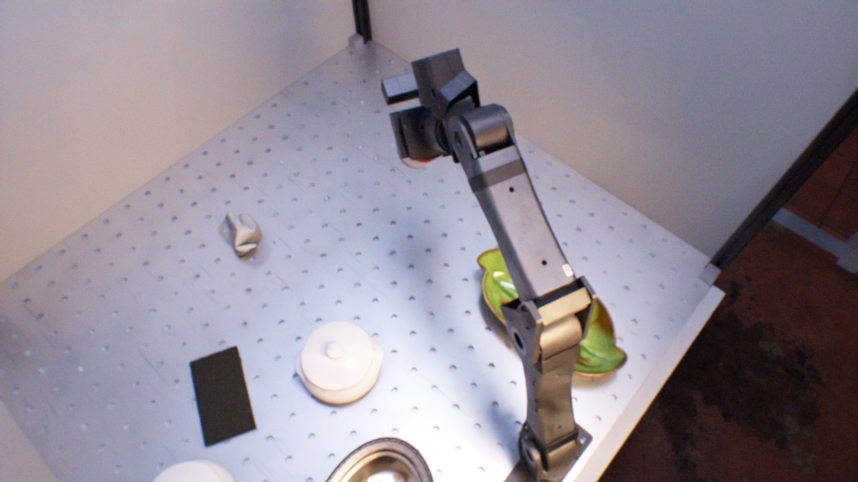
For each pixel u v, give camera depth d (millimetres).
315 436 979
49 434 958
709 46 866
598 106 1106
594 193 1251
